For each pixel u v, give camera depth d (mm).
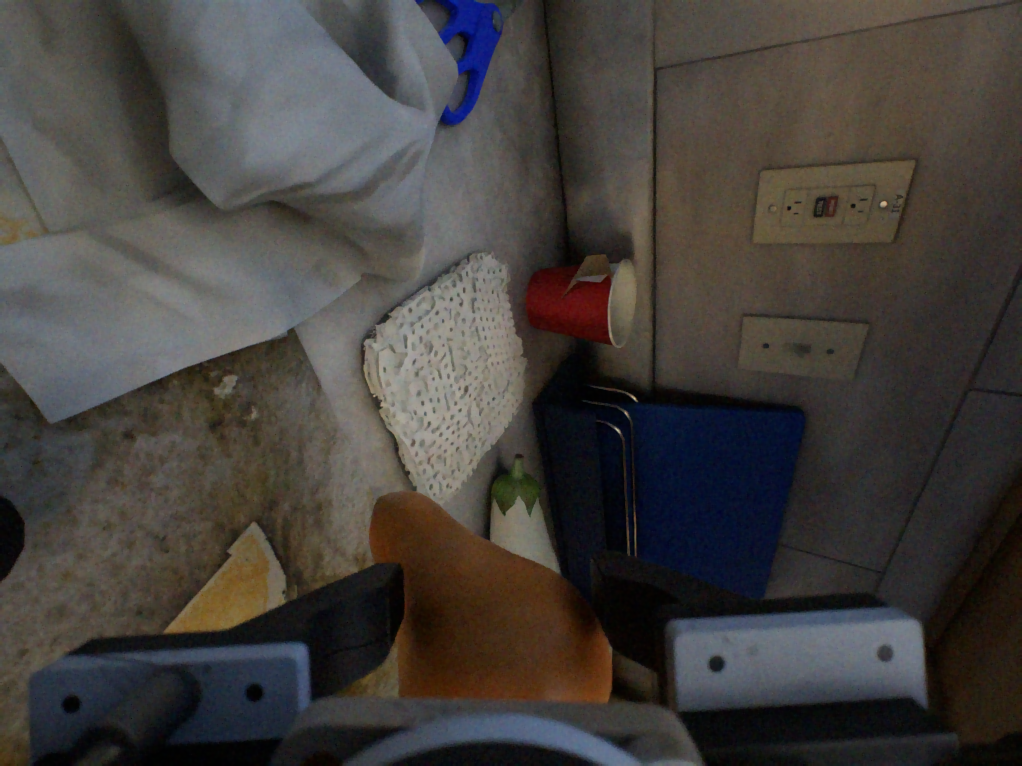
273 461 244
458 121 326
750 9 372
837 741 68
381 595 127
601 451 635
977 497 488
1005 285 384
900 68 345
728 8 378
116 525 186
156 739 63
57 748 72
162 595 205
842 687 76
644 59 406
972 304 401
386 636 128
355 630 120
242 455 229
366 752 51
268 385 236
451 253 354
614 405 566
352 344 281
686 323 538
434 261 338
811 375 497
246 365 224
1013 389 421
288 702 73
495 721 51
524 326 476
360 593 122
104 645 79
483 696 115
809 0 354
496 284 389
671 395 603
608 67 423
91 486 178
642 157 451
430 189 323
